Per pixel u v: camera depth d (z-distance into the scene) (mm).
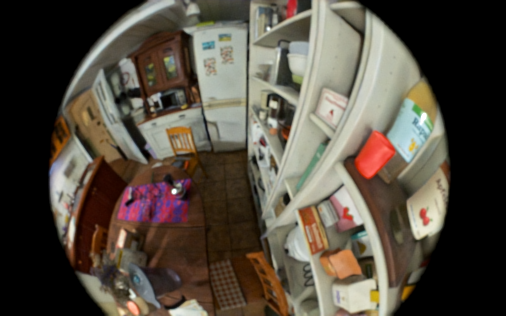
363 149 126
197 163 1356
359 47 77
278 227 611
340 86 181
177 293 324
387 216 85
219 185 1649
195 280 398
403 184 128
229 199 1517
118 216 527
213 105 1382
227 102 1412
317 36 102
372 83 59
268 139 621
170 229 563
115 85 775
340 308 115
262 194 1108
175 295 312
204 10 332
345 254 173
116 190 1088
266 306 672
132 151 1688
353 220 235
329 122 202
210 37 646
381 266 54
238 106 1438
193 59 1146
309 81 195
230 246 1138
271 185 720
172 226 577
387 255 54
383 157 91
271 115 616
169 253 469
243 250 1115
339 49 104
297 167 424
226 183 1673
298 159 386
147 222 562
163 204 660
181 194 636
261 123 738
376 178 131
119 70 614
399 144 77
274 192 591
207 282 401
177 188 610
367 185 122
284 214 438
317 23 73
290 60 262
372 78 55
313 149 356
